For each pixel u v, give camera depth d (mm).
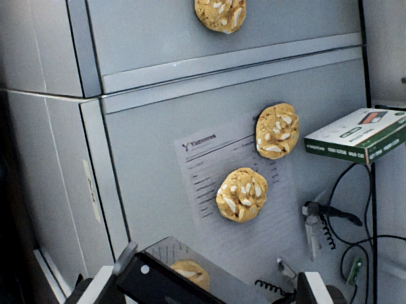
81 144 465
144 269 137
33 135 776
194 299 136
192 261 192
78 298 141
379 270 726
